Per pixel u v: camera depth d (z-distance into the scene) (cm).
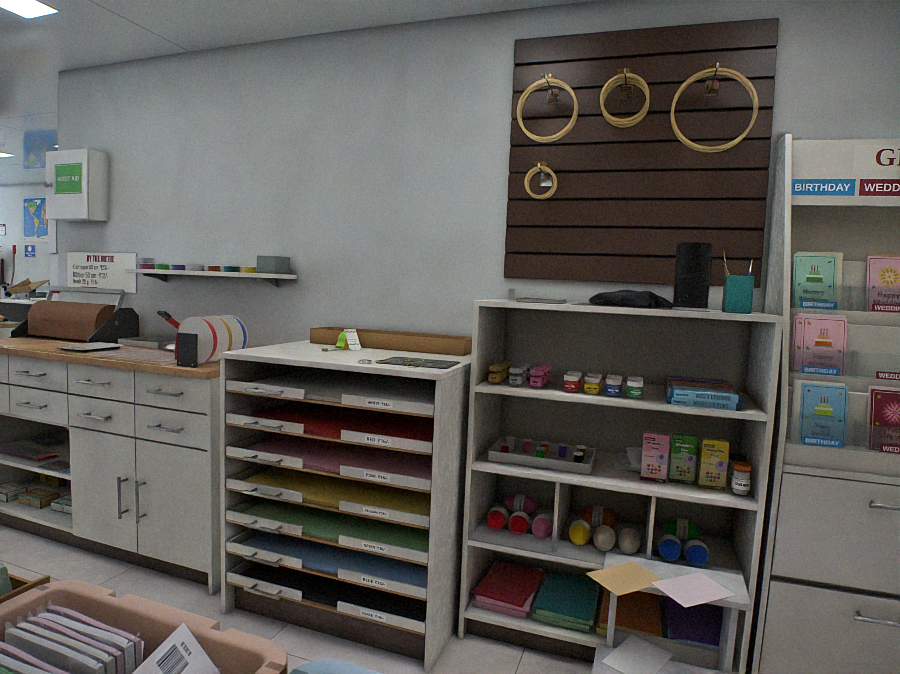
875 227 177.3
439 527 173.8
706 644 170.3
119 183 282.1
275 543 203.3
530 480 220.9
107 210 285.3
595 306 170.6
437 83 223.6
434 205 227.4
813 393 159.9
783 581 160.7
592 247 206.6
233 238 260.8
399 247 233.7
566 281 212.3
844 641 155.5
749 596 161.4
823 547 155.9
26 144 466.4
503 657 183.6
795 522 158.0
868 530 151.9
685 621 182.3
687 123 193.1
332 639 189.1
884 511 150.4
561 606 189.1
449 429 176.5
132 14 224.6
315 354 196.7
